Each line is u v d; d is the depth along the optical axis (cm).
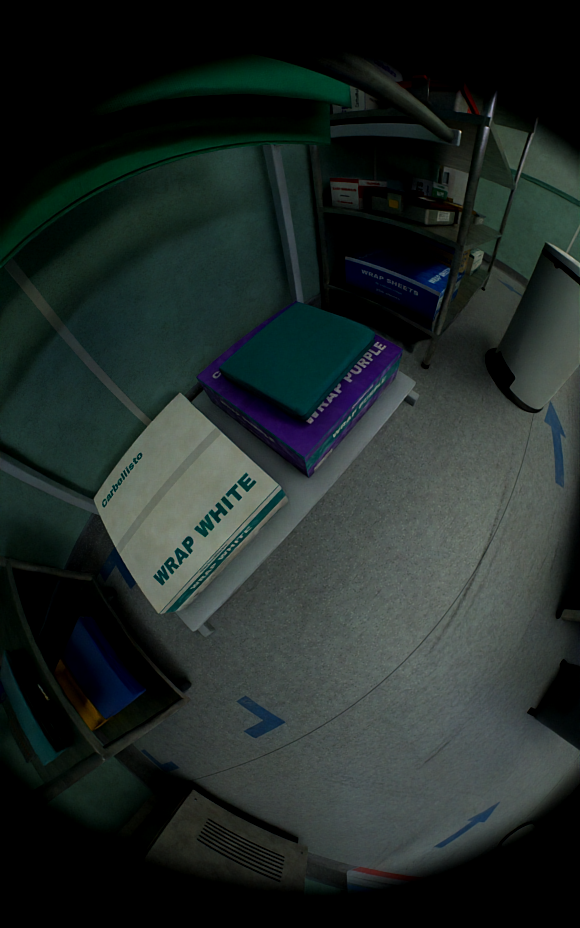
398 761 35.4
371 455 74.7
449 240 33.3
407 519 67.7
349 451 63.0
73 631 41.6
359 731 45.0
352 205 41.7
